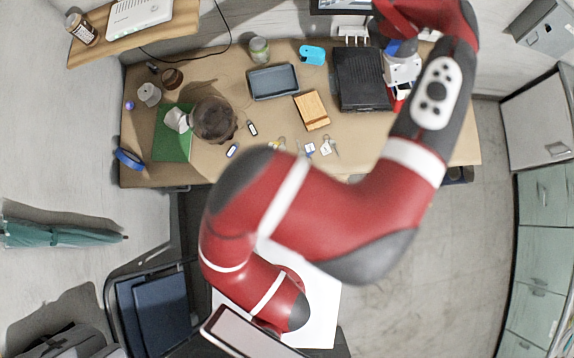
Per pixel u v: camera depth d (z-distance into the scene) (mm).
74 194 755
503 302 1526
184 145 1008
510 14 669
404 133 327
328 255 311
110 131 993
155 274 1140
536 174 1280
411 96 345
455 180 1299
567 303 718
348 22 934
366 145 981
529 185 1364
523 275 1334
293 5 832
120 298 872
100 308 779
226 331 488
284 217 307
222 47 1050
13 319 358
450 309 1569
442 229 1634
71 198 737
